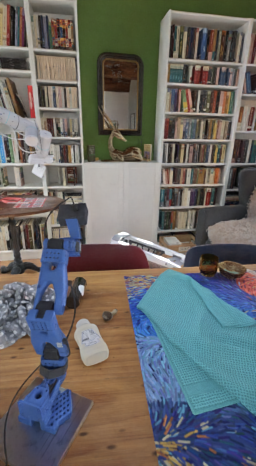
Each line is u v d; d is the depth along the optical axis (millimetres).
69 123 2644
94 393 600
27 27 2091
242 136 3018
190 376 642
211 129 2694
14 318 816
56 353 544
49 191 2665
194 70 2469
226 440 511
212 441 509
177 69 2429
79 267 1326
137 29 2461
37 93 2274
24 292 889
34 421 525
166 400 586
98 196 2688
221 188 2976
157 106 2694
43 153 2053
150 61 2578
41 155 2066
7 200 2280
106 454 487
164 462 475
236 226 2464
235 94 2625
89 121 2679
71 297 869
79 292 907
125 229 2871
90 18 2367
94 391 605
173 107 2546
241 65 2496
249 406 566
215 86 2515
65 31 2201
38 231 2748
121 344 741
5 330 779
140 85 2611
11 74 2292
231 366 665
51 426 507
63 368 554
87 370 658
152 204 2827
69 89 2324
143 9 2412
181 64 2416
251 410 559
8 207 2069
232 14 2555
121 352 714
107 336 770
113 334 778
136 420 545
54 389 535
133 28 2453
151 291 987
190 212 2995
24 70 2199
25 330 759
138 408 569
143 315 860
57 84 2367
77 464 471
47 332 505
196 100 2560
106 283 1042
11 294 866
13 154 2444
